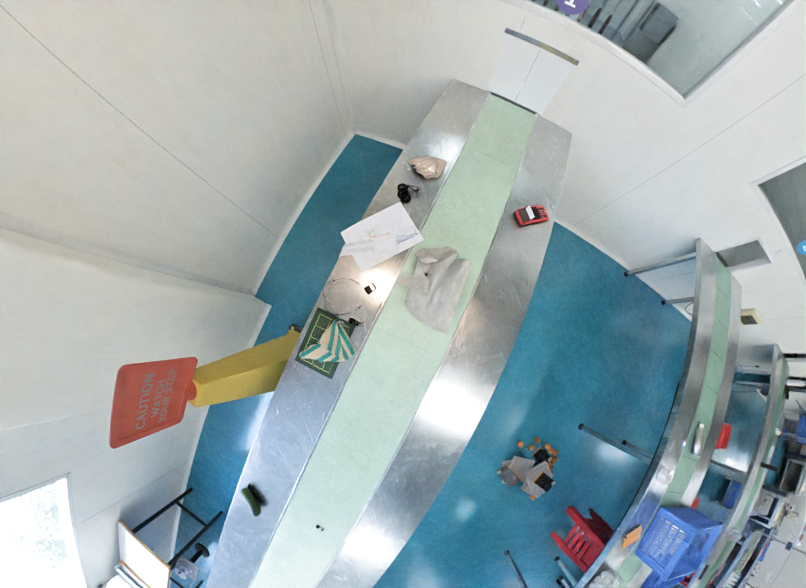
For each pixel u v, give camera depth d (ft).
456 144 3.207
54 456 1.190
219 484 4.643
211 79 2.026
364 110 5.199
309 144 4.769
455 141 3.216
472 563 4.365
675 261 3.832
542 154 3.218
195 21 1.315
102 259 1.696
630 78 1.889
